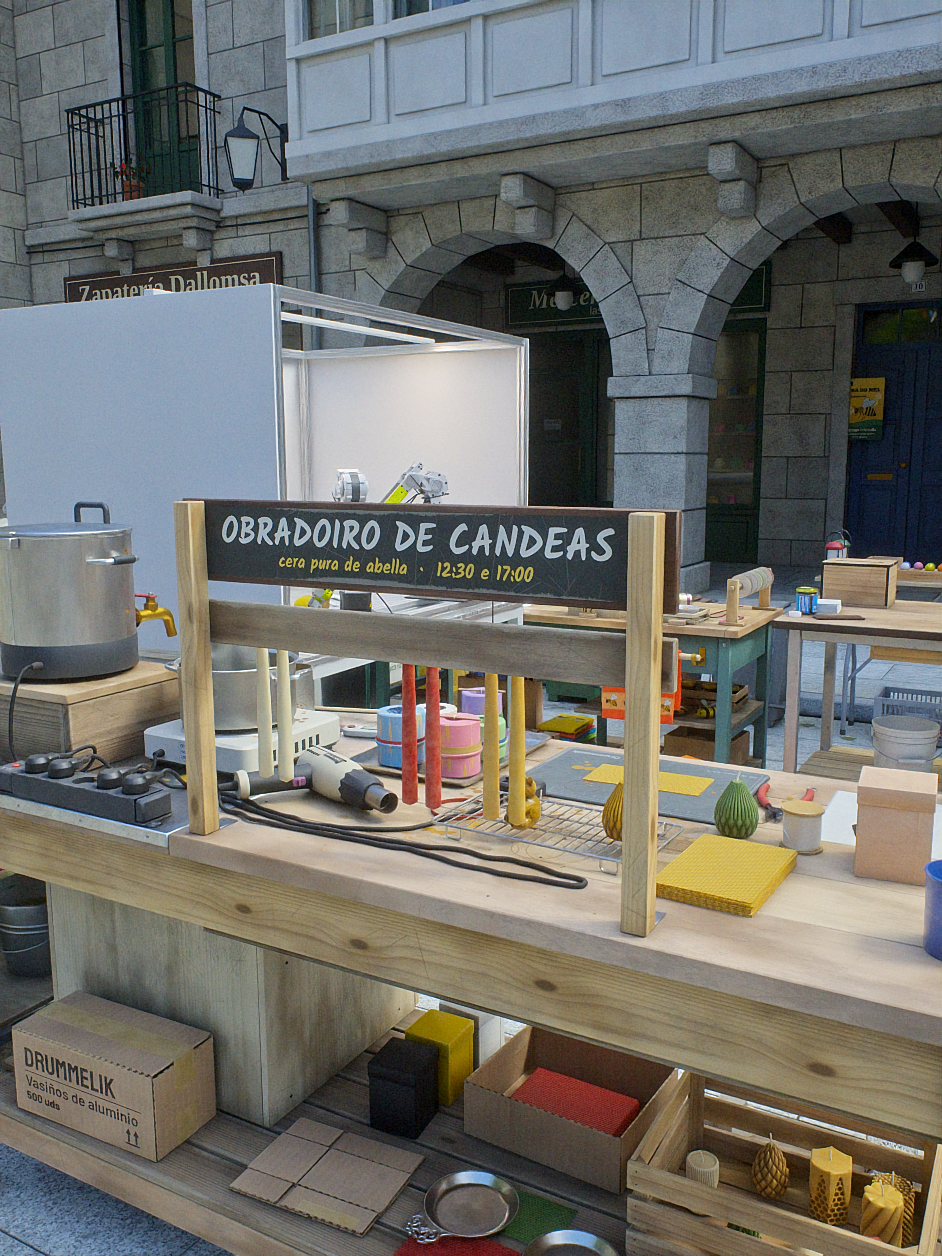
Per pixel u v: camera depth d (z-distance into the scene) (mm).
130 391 2776
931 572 5081
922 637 3380
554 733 4372
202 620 1513
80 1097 1854
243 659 1914
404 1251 1585
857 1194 1686
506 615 3781
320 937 1501
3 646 1924
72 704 1833
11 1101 1960
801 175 7814
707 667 3821
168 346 2693
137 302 2720
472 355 3858
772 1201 1678
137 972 1991
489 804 1384
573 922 1263
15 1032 1912
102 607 1917
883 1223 1497
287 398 4147
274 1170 1755
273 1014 1860
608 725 5594
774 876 1353
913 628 3431
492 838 1540
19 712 1895
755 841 1524
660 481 8701
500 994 1362
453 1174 1729
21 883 2612
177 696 2047
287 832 1566
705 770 1849
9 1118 1942
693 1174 1638
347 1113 1920
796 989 1121
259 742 1569
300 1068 1940
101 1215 1998
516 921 1282
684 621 3807
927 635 3372
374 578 1374
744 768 1878
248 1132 1868
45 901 2617
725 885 1324
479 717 1968
